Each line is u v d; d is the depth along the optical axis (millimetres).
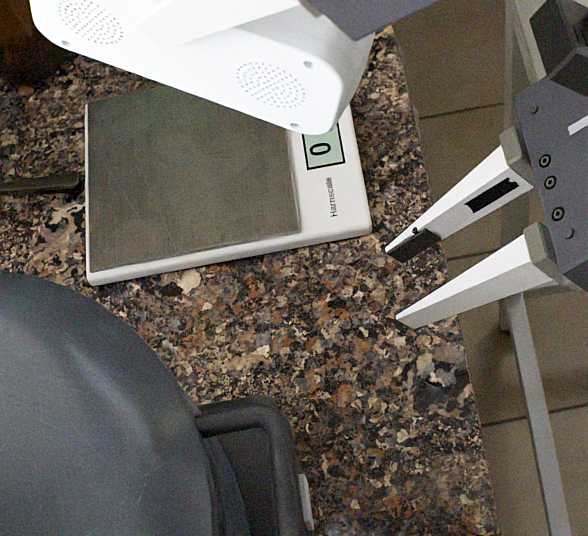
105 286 820
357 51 434
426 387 738
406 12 321
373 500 704
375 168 835
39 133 907
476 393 1703
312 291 790
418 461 713
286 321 781
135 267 805
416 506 697
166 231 811
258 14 389
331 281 791
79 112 912
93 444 470
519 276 605
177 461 476
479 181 640
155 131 861
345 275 792
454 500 695
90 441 471
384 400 738
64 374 490
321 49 424
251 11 389
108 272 807
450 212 656
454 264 1825
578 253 558
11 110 927
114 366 497
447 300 632
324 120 463
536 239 586
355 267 794
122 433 474
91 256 811
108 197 836
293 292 792
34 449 472
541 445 1503
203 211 815
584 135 582
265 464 558
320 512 706
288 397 751
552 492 1466
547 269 588
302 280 795
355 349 761
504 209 1462
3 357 499
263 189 817
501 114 1965
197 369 773
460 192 649
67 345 500
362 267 793
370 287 784
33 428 478
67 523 453
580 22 506
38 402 484
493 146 1932
